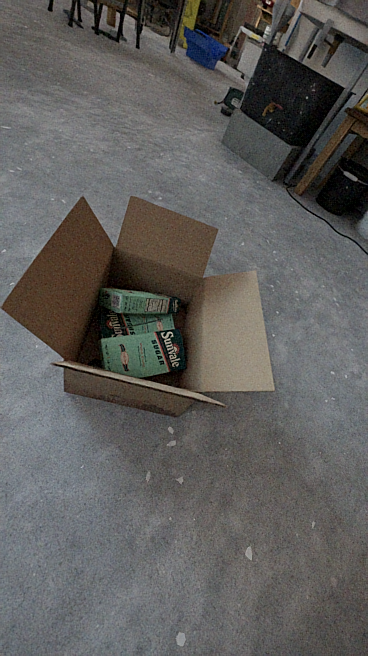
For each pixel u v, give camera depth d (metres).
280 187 1.685
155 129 1.532
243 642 0.376
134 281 0.659
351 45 1.577
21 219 0.725
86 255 0.480
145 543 0.403
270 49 1.435
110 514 0.409
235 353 0.467
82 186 0.924
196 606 0.382
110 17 2.993
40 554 0.359
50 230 0.739
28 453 0.420
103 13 3.450
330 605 0.438
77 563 0.366
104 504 0.414
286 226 1.336
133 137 1.348
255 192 1.476
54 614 0.333
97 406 0.499
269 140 1.613
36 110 1.150
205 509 0.458
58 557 0.363
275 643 0.387
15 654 0.304
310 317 0.922
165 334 0.542
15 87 1.213
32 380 0.487
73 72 1.625
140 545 0.400
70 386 0.469
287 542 0.472
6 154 0.882
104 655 0.327
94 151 1.111
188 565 0.405
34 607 0.331
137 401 0.490
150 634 0.350
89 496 0.414
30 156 0.924
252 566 0.433
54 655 0.314
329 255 1.303
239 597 0.404
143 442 0.489
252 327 0.494
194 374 0.494
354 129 1.410
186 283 0.646
